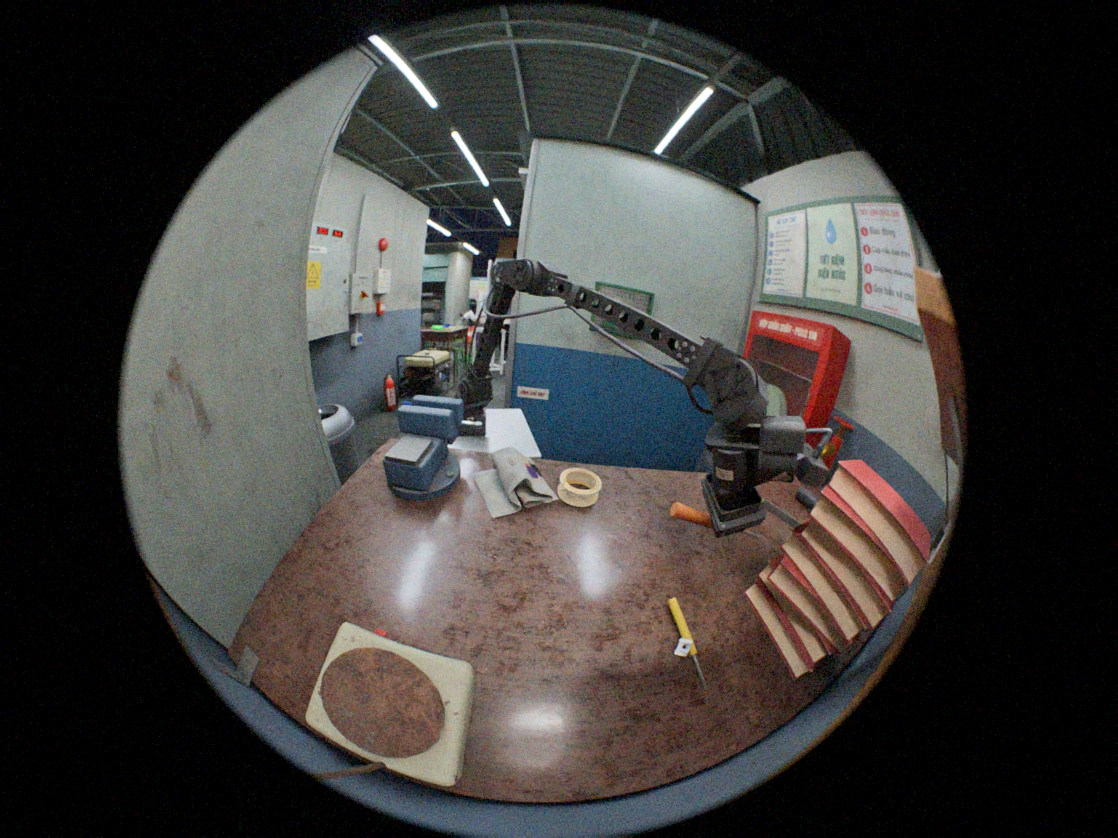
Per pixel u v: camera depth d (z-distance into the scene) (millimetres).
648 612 257
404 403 2712
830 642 82
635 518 422
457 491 440
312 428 351
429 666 139
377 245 1847
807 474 205
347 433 1093
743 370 214
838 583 113
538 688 168
